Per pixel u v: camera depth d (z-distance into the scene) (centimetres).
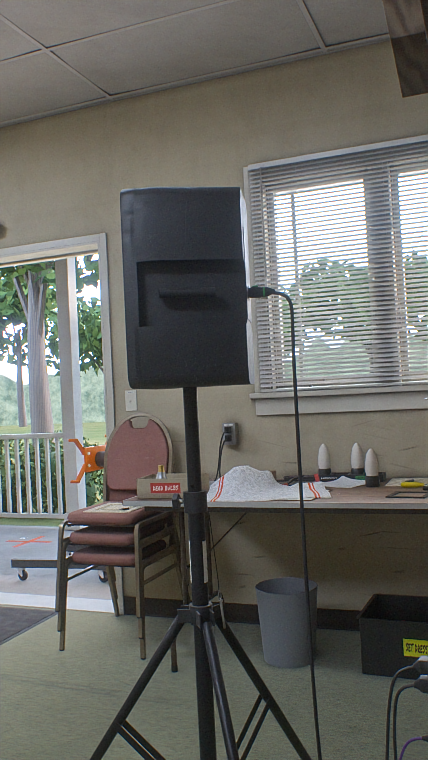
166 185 385.9
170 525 365.9
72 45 333.3
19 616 398.1
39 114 410.1
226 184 373.2
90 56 344.1
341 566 351.2
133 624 376.2
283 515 362.0
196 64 357.8
